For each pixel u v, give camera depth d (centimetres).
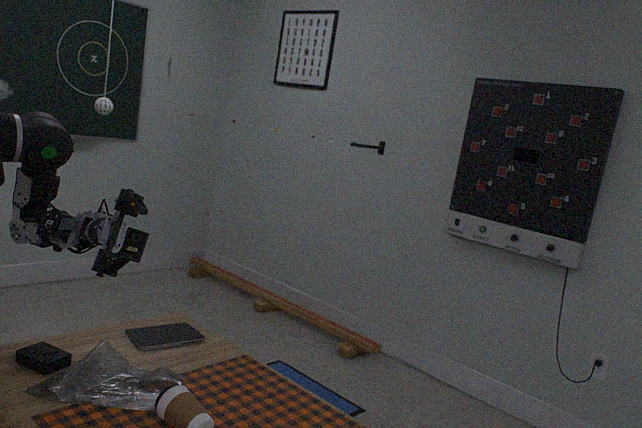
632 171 238.0
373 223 330.8
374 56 326.9
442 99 297.8
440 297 302.0
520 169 265.0
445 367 299.5
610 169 243.7
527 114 262.0
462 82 289.8
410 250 314.0
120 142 366.7
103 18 337.9
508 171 269.0
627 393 241.7
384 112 323.2
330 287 354.9
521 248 264.8
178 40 380.7
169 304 346.8
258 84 395.0
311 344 321.4
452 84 293.6
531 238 261.4
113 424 93.0
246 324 335.2
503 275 277.8
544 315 264.8
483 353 286.1
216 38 403.4
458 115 291.8
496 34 276.7
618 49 240.3
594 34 246.5
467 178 283.5
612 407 245.9
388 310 325.3
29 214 120.5
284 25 374.3
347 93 341.2
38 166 111.0
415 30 307.8
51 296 328.9
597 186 242.9
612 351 245.3
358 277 339.5
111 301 336.3
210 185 431.5
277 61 378.9
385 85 322.2
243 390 111.2
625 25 238.2
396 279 320.9
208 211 436.2
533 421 268.2
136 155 377.7
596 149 242.3
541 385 266.6
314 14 355.9
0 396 95.8
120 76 354.7
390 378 294.2
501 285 278.7
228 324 330.7
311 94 361.2
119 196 102.7
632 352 240.0
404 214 316.0
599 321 248.5
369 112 330.4
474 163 280.7
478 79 278.0
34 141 107.7
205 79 404.7
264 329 332.1
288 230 378.9
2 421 87.2
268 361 290.5
